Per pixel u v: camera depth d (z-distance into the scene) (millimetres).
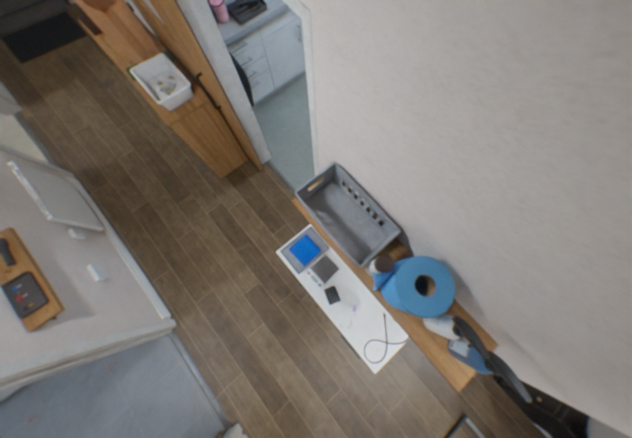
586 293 405
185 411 2044
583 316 444
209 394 2072
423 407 2065
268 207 2524
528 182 350
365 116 555
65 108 2809
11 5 3078
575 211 328
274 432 2009
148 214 2491
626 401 518
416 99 408
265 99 2845
